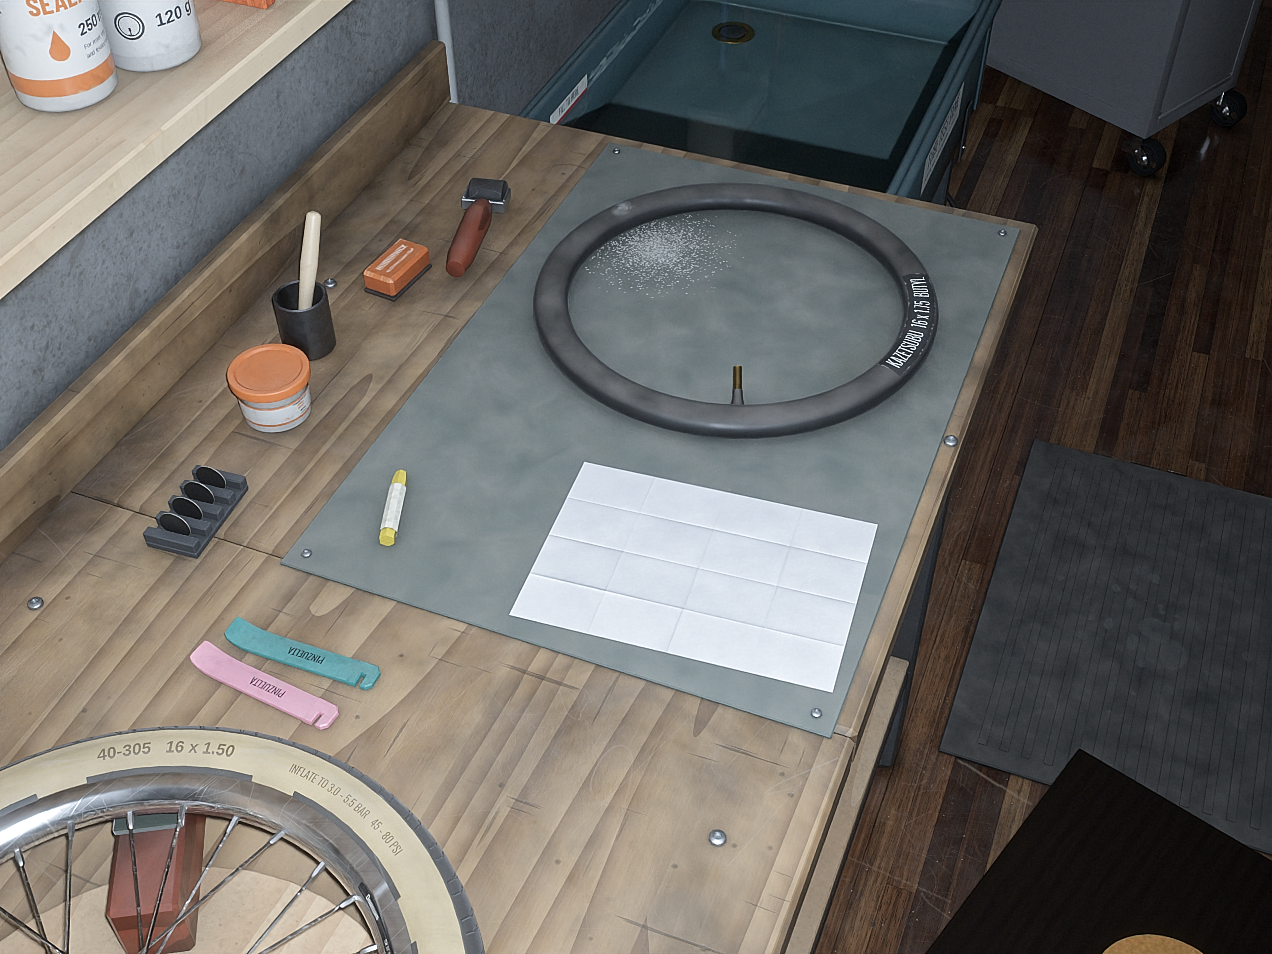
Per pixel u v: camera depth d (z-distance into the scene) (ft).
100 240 3.734
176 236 4.027
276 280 4.440
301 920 2.868
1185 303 8.953
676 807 3.089
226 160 4.154
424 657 3.384
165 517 3.598
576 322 4.269
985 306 4.315
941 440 3.898
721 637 3.407
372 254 4.535
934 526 3.775
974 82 6.352
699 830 3.048
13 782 2.725
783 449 3.873
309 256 4.060
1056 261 9.273
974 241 4.554
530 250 4.530
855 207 4.693
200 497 3.697
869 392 3.939
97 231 3.715
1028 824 5.188
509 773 3.152
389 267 4.353
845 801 5.474
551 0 5.962
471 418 3.967
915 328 4.132
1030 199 9.782
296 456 3.876
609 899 2.934
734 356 4.153
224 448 3.900
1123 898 4.977
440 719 3.256
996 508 7.688
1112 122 9.956
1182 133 10.377
